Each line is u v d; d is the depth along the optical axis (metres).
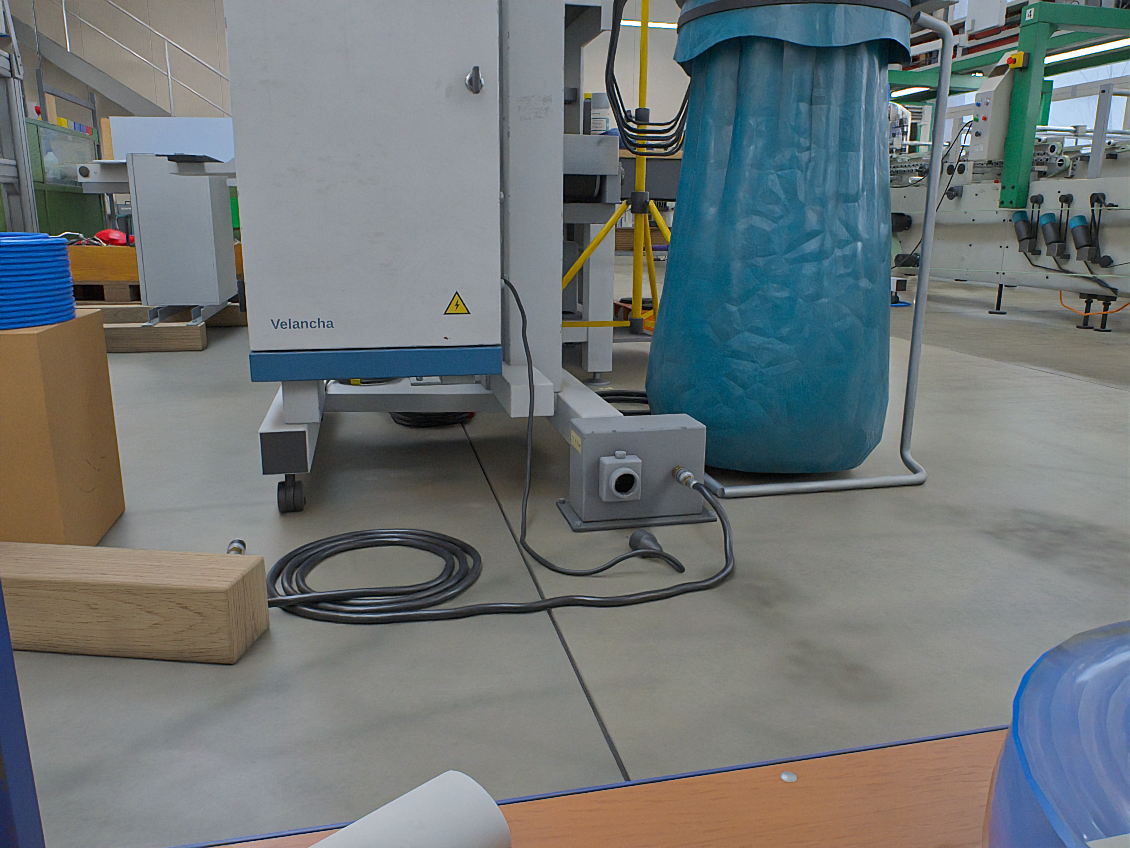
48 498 1.184
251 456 1.843
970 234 5.012
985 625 1.104
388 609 1.113
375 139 1.322
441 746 0.840
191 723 0.872
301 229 1.328
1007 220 4.715
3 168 2.873
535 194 1.625
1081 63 6.212
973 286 7.017
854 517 1.503
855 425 1.624
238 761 0.813
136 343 3.199
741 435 1.612
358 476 1.710
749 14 1.467
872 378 1.635
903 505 1.569
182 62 13.386
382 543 1.346
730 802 0.468
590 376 2.818
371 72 1.298
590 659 1.010
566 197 2.516
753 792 0.476
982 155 4.629
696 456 1.458
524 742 0.848
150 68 13.302
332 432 2.054
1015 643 1.057
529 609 1.123
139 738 0.846
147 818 0.733
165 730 0.860
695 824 0.451
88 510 1.304
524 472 1.749
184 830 0.720
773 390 1.562
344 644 1.038
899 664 1.005
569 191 2.480
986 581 1.240
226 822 0.730
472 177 1.369
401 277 1.380
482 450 1.910
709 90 1.581
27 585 0.986
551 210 1.639
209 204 3.408
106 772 0.793
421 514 1.496
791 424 1.574
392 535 1.368
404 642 1.045
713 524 1.462
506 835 0.407
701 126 1.605
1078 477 1.753
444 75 1.323
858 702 0.924
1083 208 4.051
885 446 1.981
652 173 2.850
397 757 0.822
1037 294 6.304
